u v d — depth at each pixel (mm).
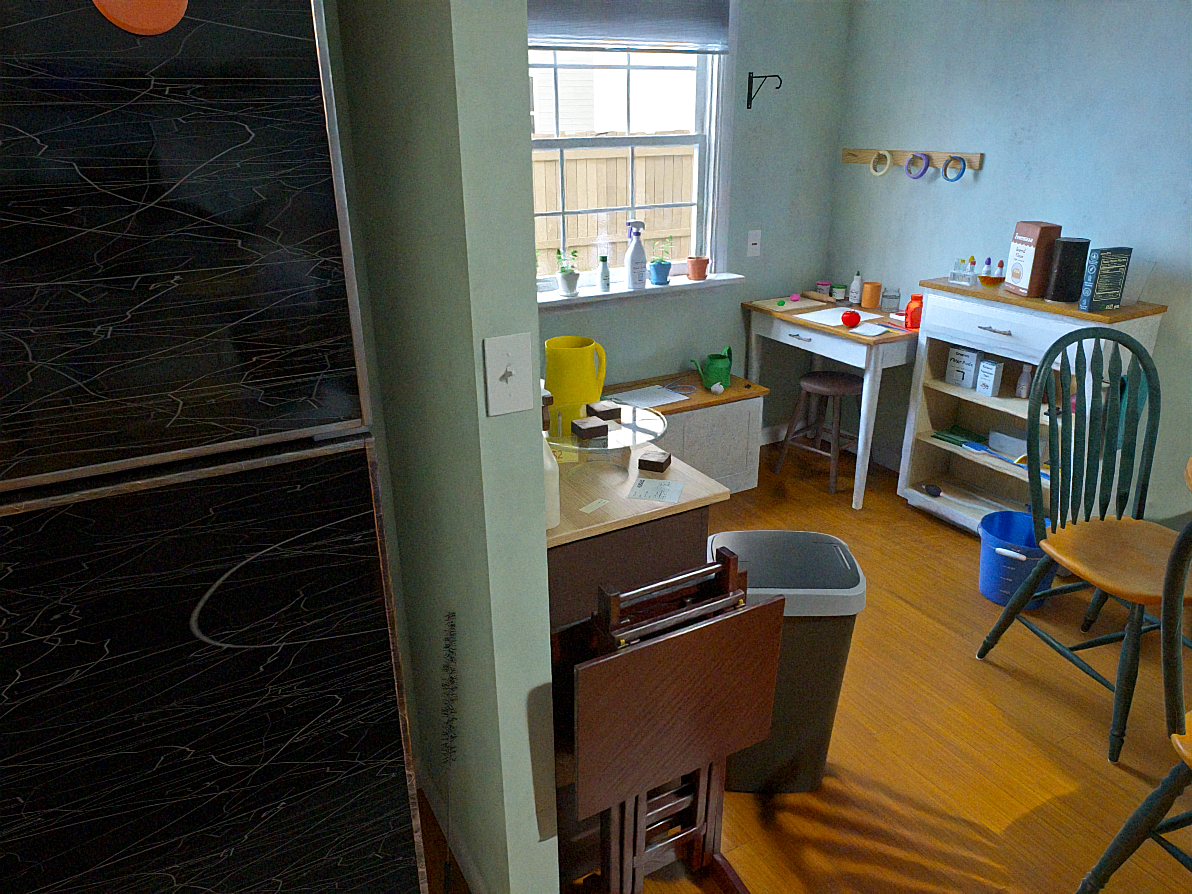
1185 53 2495
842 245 3847
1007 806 1967
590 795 1464
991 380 3052
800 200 3762
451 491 1369
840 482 3700
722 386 3417
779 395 4093
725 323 3783
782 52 3463
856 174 3694
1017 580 2691
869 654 2525
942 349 3258
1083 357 2230
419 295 1318
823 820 1935
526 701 1396
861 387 3525
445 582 1515
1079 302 2716
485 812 1579
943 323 3055
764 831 1908
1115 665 2459
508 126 1065
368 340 1634
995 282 2965
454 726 1669
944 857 1835
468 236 1086
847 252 3828
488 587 1290
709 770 1645
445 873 1708
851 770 2081
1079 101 2792
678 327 3663
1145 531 2292
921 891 1756
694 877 1795
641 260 3328
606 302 3427
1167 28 2524
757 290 3810
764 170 3612
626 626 1491
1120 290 2597
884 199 3584
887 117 3489
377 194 1421
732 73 3361
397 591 1849
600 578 1552
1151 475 2818
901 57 3373
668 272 3413
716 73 3350
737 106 3442
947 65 3198
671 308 3611
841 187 3785
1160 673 2422
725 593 1518
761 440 4115
